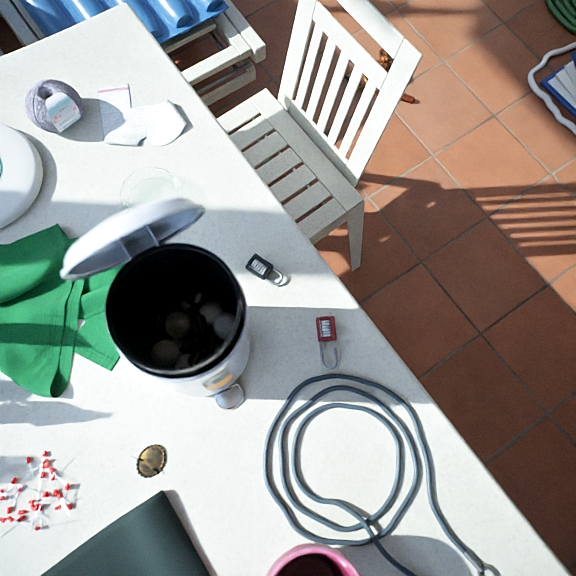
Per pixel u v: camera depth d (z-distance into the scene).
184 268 0.662
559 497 1.449
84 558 0.719
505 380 1.548
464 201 1.742
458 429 1.498
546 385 1.547
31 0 1.434
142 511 0.721
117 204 0.904
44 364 0.806
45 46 1.006
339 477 0.768
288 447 0.780
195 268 0.660
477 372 1.553
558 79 1.858
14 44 1.889
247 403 0.799
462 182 1.766
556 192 1.761
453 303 1.623
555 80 1.872
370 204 1.729
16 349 0.802
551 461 1.478
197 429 0.785
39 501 0.749
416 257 1.671
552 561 0.744
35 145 0.937
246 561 0.730
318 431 0.789
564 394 1.540
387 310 1.609
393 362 0.827
